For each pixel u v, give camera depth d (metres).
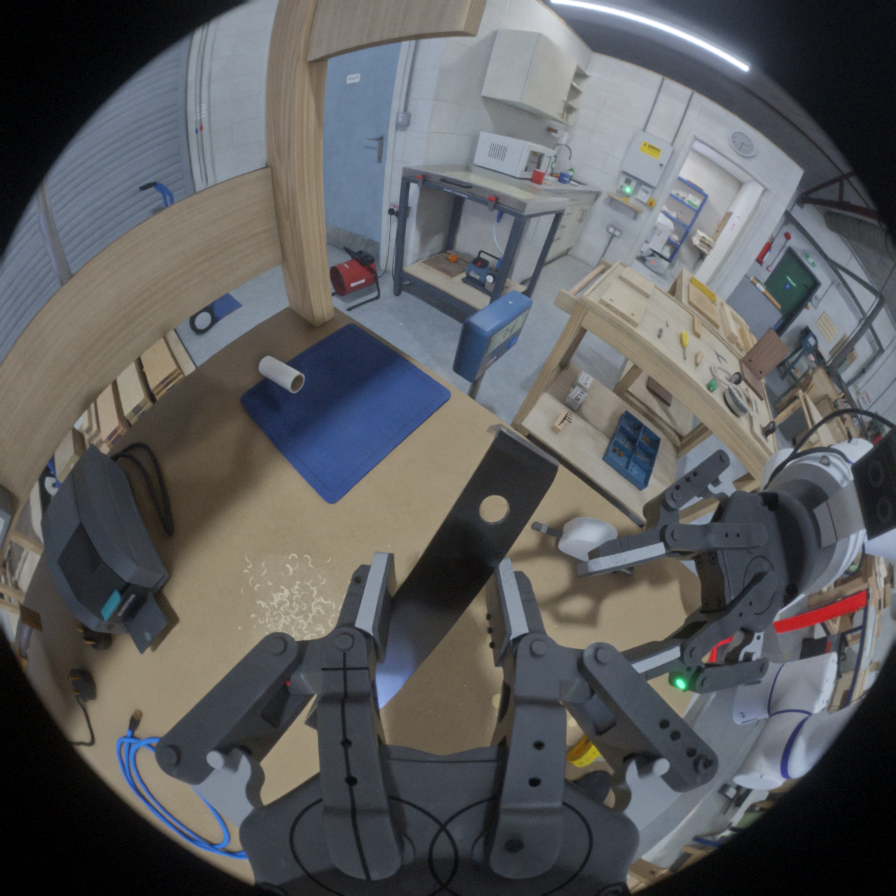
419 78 0.809
